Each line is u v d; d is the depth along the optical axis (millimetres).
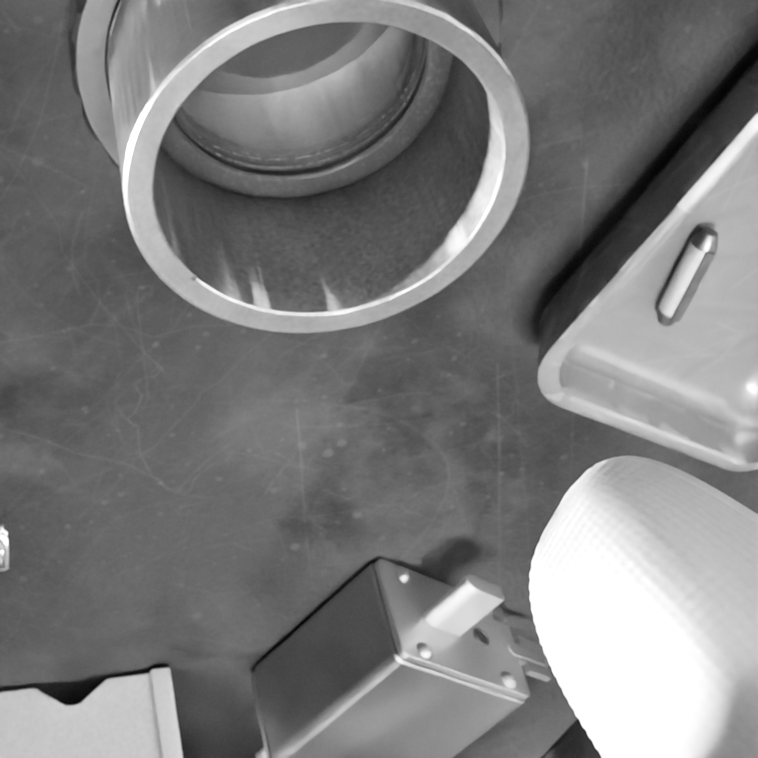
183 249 217
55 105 243
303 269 233
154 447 305
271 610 352
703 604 108
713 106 273
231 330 287
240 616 351
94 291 273
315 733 340
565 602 119
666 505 116
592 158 276
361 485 327
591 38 257
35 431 294
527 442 329
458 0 202
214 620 350
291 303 226
